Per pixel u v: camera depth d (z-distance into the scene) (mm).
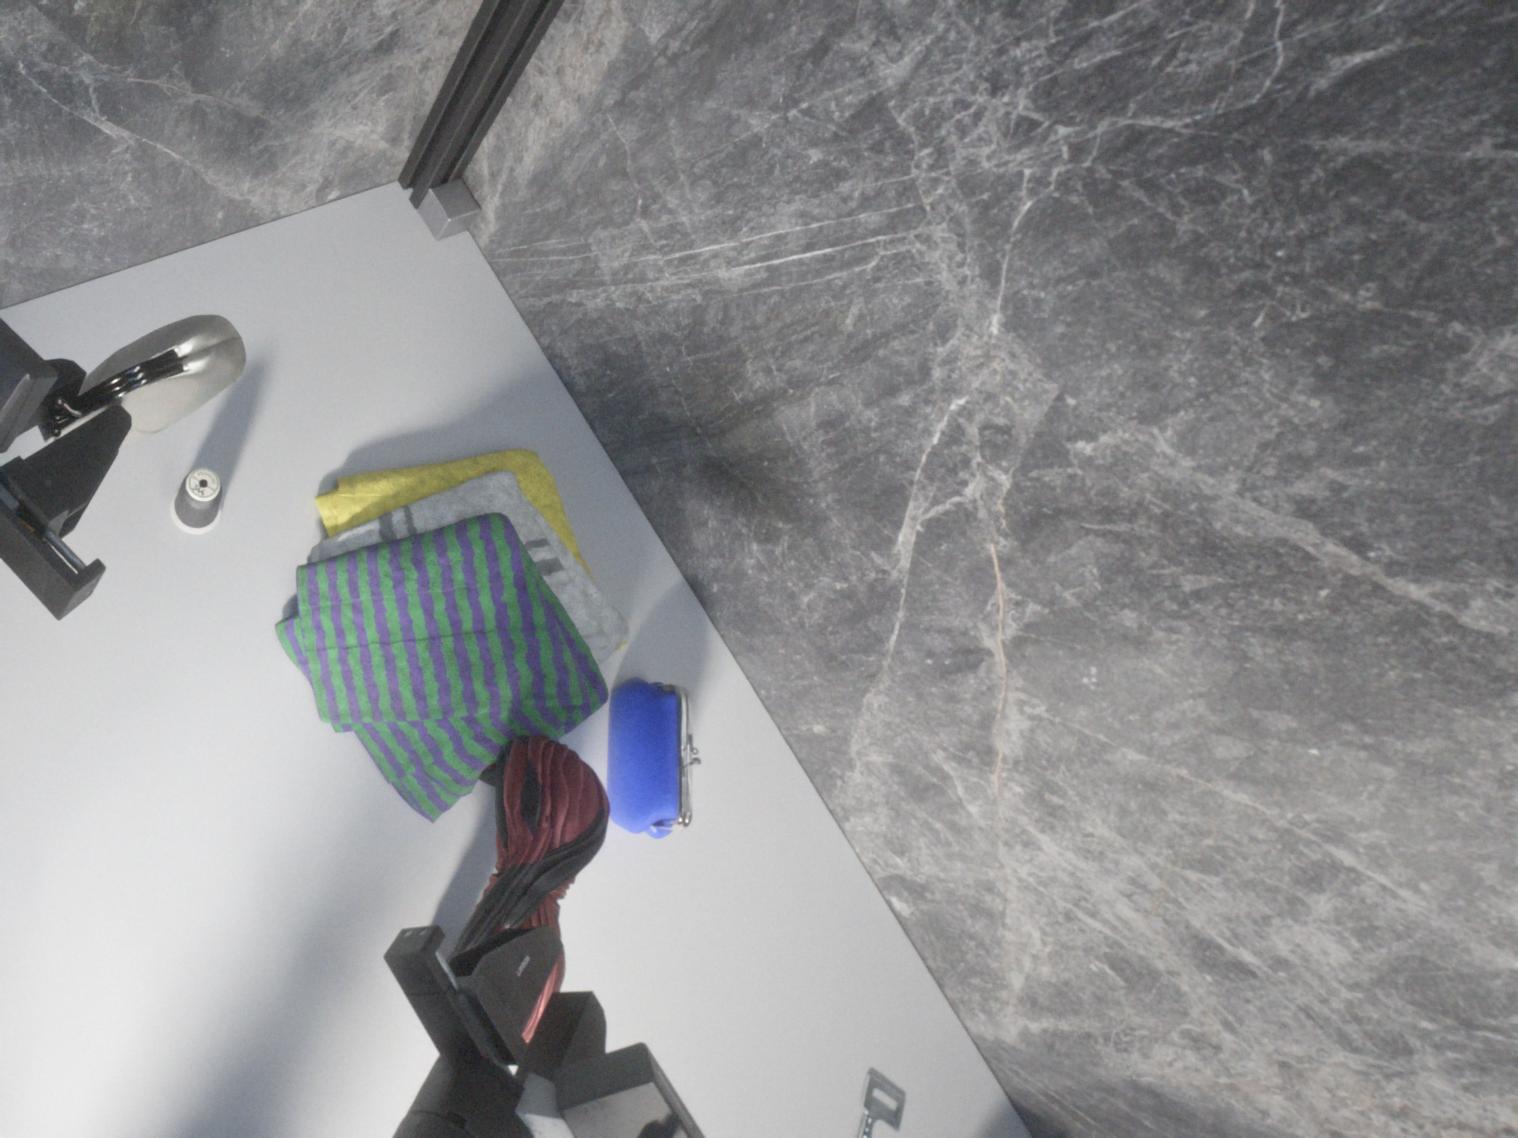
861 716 592
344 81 687
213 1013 592
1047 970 524
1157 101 354
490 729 611
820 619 598
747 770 656
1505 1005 344
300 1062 582
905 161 451
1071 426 420
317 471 745
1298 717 375
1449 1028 362
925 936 601
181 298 809
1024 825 508
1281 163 327
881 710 575
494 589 612
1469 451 308
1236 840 411
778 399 572
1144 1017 478
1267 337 346
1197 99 343
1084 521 428
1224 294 354
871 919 619
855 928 617
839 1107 576
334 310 806
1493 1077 354
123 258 803
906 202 457
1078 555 435
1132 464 402
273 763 654
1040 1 379
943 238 446
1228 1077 448
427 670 611
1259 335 348
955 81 419
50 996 595
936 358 469
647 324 660
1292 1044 417
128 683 675
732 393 606
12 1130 566
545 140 700
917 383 483
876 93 454
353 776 651
